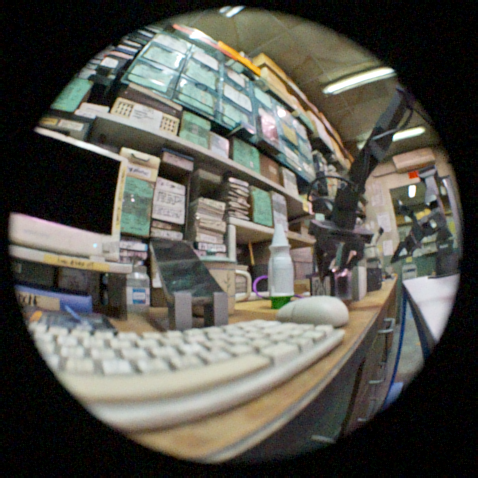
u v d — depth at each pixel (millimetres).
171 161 527
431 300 205
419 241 397
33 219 172
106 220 284
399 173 2344
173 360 90
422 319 155
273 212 776
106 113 362
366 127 1990
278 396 77
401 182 2321
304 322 216
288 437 56
